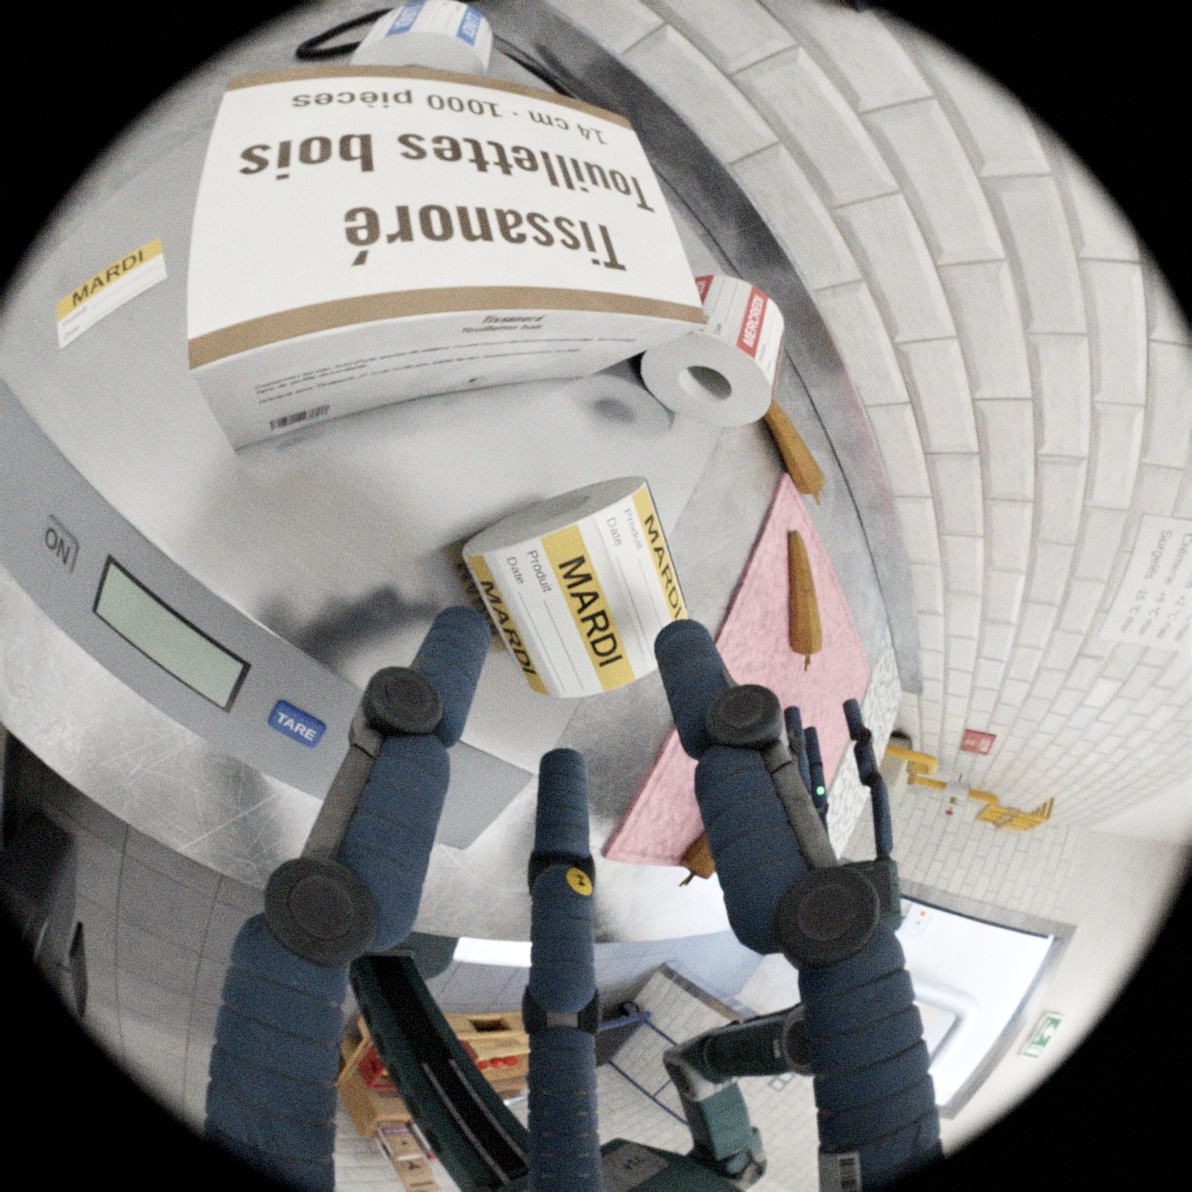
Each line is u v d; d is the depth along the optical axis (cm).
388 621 14.2
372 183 5.6
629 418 19.8
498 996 125.6
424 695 7.4
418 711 7.1
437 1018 57.4
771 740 7.2
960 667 67.2
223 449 9.8
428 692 7.6
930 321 24.9
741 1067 20.9
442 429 14.5
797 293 30.2
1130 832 50.6
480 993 120.2
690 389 19.4
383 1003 55.3
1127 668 29.6
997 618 49.6
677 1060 29.8
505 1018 123.3
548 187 8.2
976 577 47.0
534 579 11.6
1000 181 8.5
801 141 16.7
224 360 5.0
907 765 110.5
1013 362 21.3
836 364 34.8
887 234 20.4
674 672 9.7
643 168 10.1
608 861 28.3
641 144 22.2
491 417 15.7
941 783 111.6
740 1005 156.3
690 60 12.9
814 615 37.1
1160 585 17.8
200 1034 45.0
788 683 40.8
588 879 9.9
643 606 12.5
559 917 8.5
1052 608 38.5
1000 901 96.3
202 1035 45.4
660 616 12.9
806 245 26.3
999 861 109.3
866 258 23.9
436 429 14.4
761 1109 92.4
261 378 6.6
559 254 8.8
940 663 71.0
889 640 70.2
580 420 18.1
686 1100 27.9
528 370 14.3
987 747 85.1
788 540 37.8
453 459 15.0
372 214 5.9
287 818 15.2
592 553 11.5
